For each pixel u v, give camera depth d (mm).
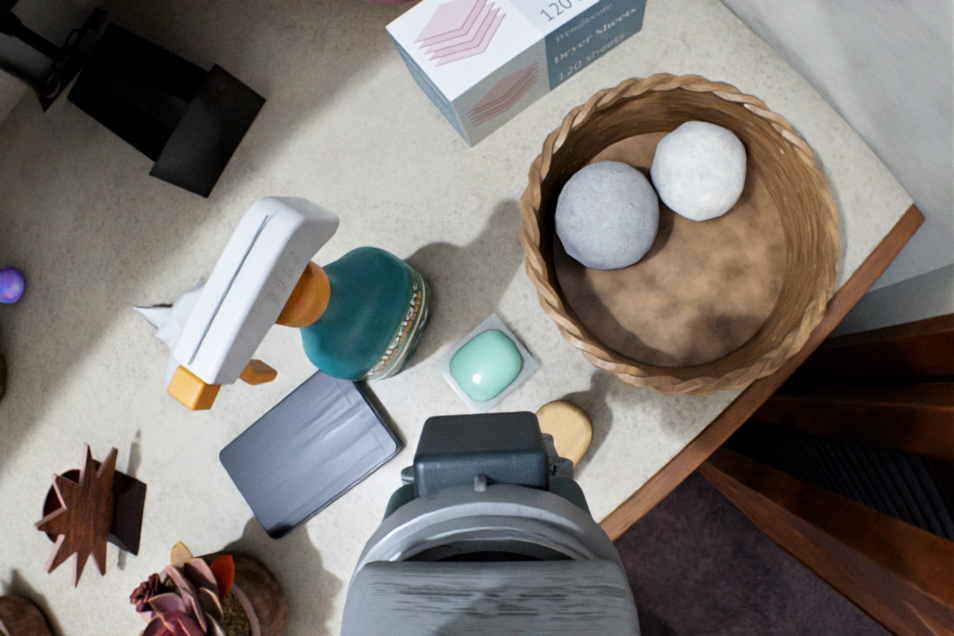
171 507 469
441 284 455
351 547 446
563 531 137
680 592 1247
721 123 408
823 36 374
